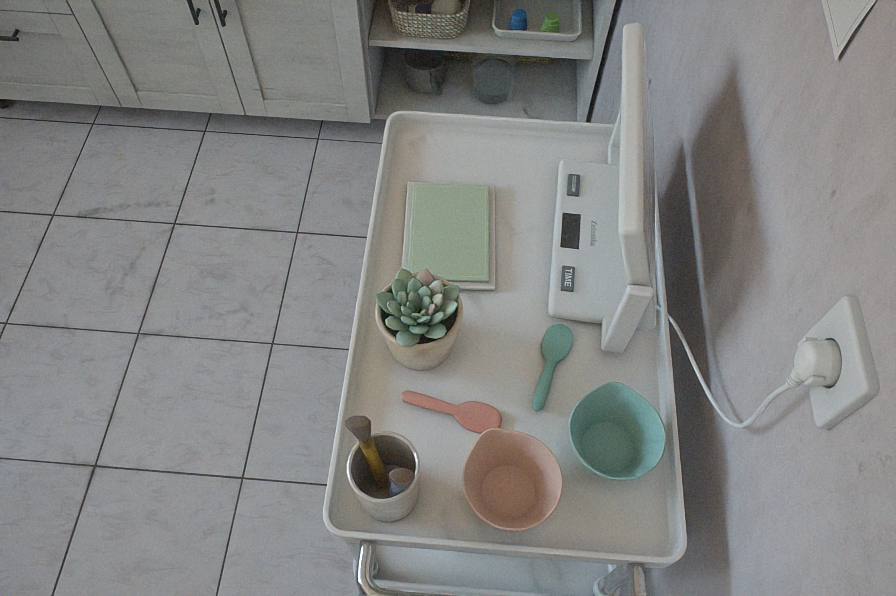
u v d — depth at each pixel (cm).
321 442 161.9
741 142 81.0
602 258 91.5
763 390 70.2
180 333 175.2
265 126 209.1
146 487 156.4
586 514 77.6
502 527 71.7
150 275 183.3
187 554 149.6
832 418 55.3
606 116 169.4
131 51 181.6
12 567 147.9
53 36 179.4
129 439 161.7
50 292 180.5
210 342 174.1
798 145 66.5
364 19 169.3
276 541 151.1
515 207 98.1
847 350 53.5
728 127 85.6
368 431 67.4
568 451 81.1
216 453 160.4
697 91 99.0
